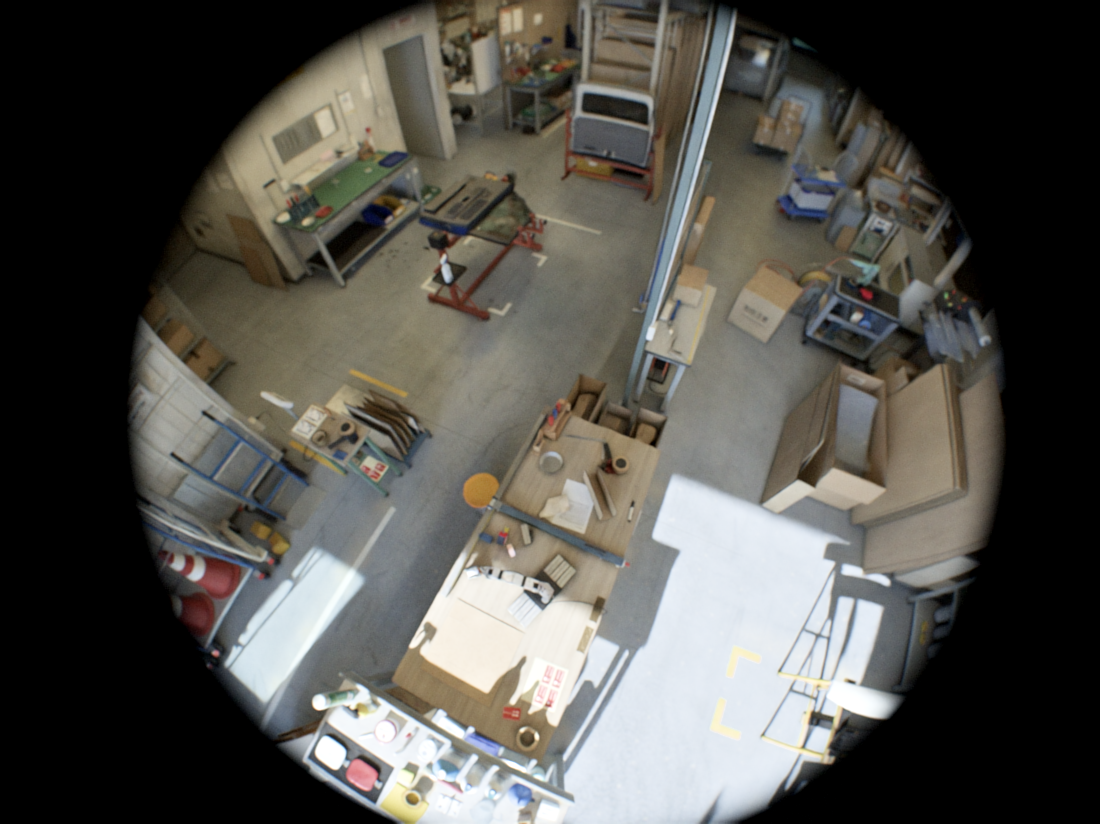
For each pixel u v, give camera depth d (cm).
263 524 299.9
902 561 256.2
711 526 312.0
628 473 249.0
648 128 486.7
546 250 488.9
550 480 245.4
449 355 397.4
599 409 345.4
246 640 253.4
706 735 235.6
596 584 214.2
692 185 183.2
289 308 431.5
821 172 499.0
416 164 512.3
